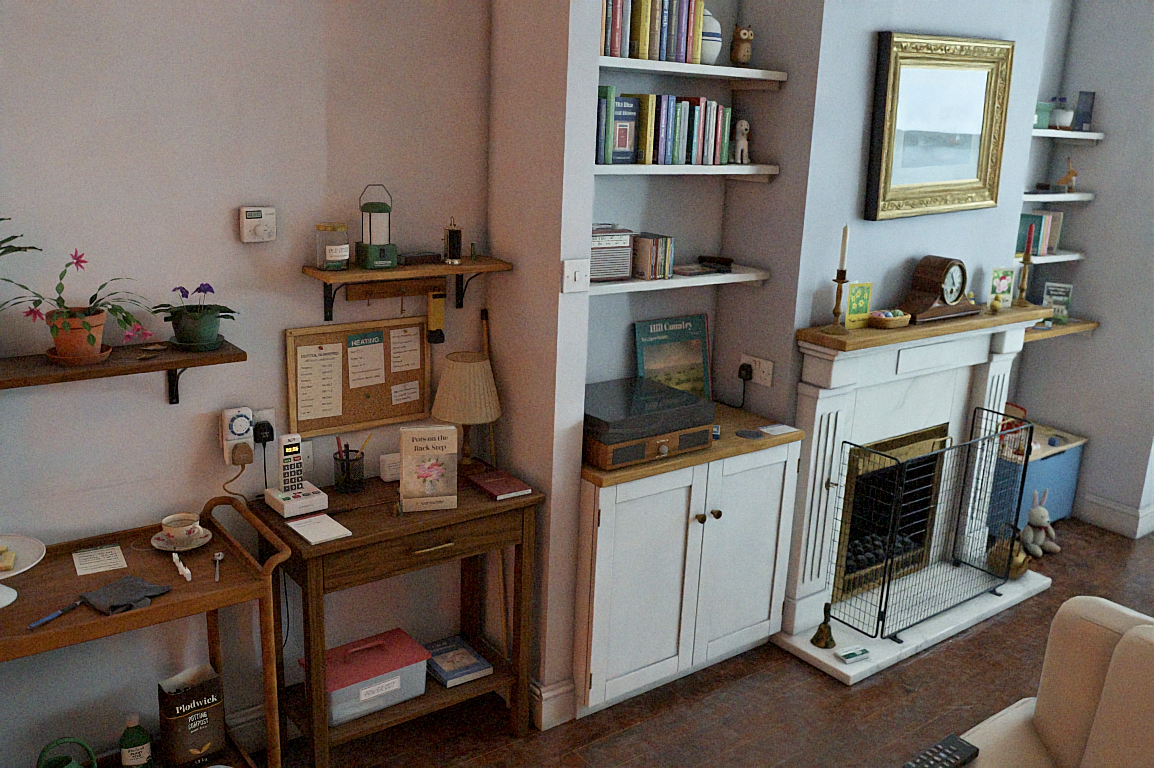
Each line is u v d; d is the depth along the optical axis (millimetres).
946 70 3436
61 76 2160
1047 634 3675
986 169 3690
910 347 3579
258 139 2453
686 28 2905
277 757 2338
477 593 3098
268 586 2223
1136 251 4433
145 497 2489
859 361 3332
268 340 2590
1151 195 4350
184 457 2526
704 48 3024
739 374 3461
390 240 2734
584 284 2703
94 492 2410
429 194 2772
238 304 2520
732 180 3413
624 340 3331
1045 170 4686
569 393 2771
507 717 3047
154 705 2628
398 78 2637
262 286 2547
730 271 3244
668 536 3041
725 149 3109
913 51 3279
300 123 2507
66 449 2348
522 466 2918
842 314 3419
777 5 3163
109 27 2194
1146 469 4517
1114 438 4618
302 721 2642
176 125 2330
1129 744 1822
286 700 2731
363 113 2602
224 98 2381
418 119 2700
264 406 2625
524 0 2628
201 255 2436
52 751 2488
